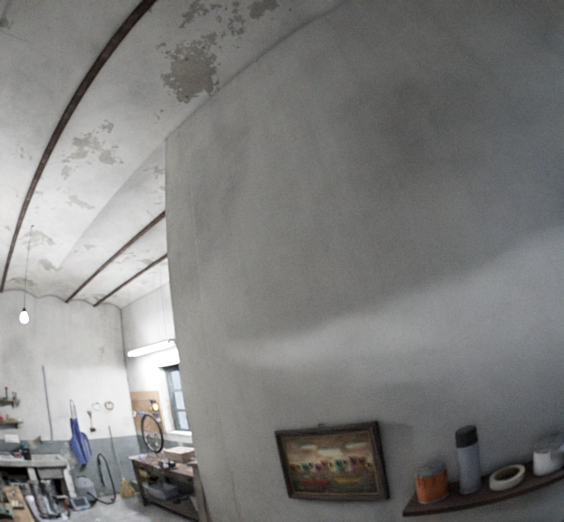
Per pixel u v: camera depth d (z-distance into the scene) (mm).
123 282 4387
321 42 1291
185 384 1434
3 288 3641
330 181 1133
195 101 1805
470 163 813
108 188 2405
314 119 1232
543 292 619
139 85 1645
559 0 501
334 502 849
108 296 4758
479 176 791
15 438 2954
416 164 932
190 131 1829
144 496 3393
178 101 1808
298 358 1079
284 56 1434
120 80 1547
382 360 892
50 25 1028
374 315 940
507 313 681
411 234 911
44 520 1864
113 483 3652
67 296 4555
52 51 1184
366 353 930
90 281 4043
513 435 571
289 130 1308
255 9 1323
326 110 1201
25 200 2132
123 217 2969
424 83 940
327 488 872
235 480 1133
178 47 1470
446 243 835
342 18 1236
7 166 1825
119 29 1161
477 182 793
